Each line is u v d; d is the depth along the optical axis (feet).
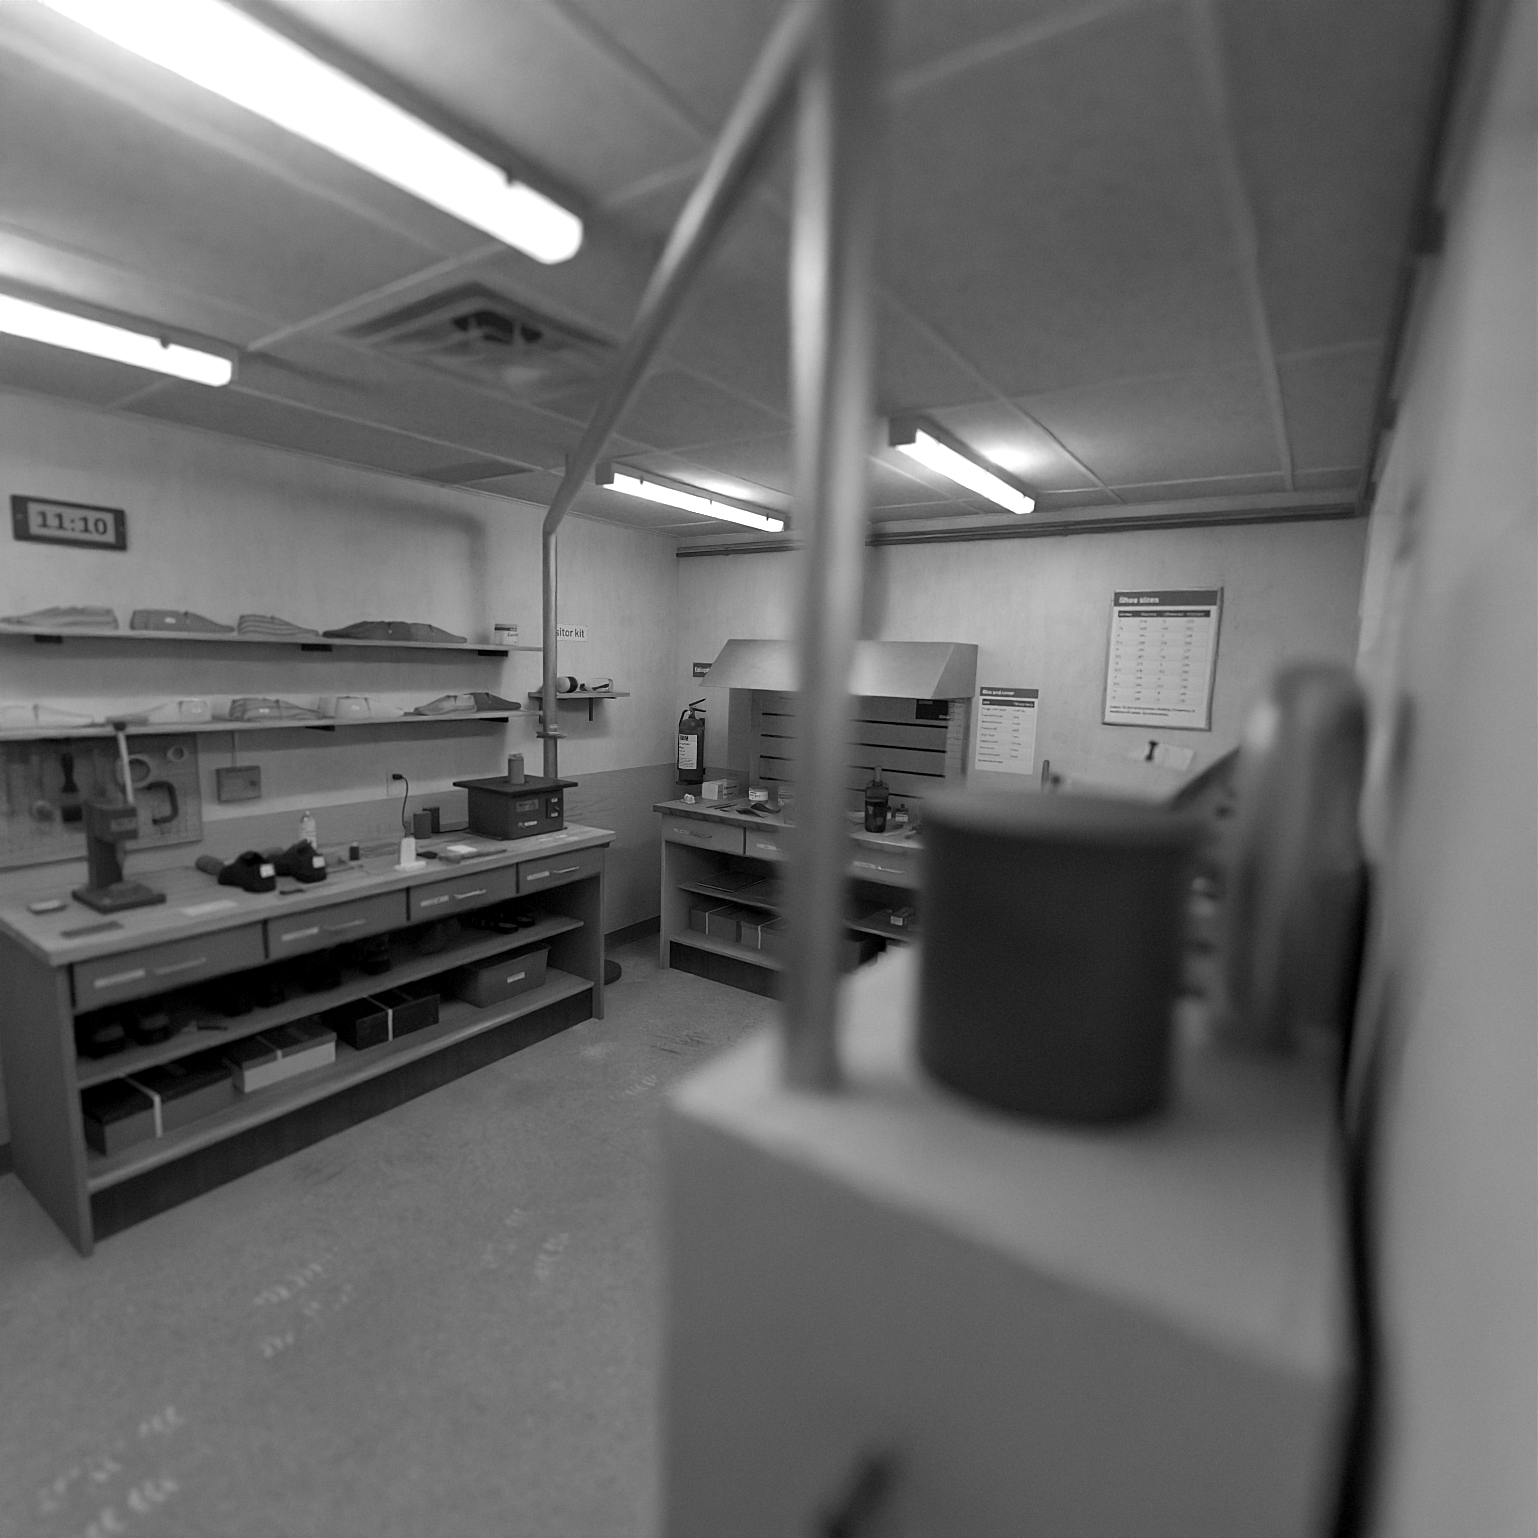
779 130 2.755
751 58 3.200
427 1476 5.440
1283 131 3.512
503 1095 10.248
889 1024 3.007
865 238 2.195
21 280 5.346
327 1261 7.344
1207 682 11.048
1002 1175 2.125
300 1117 8.921
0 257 5.027
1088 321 5.509
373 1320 6.711
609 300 5.433
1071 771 12.193
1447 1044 1.521
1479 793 1.508
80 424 8.287
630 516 13.699
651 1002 13.189
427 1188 8.408
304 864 8.877
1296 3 2.835
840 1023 2.525
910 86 3.305
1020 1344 1.881
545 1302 6.969
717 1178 2.368
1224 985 2.903
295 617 10.227
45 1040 7.256
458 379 7.045
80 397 7.896
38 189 4.256
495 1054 11.065
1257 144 3.606
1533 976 1.035
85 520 8.313
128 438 8.630
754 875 15.175
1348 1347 2.381
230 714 9.517
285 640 9.417
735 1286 2.367
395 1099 9.870
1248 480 9.779
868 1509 1.868
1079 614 11.925
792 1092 2.507
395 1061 9.824
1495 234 2.513
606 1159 9.006
